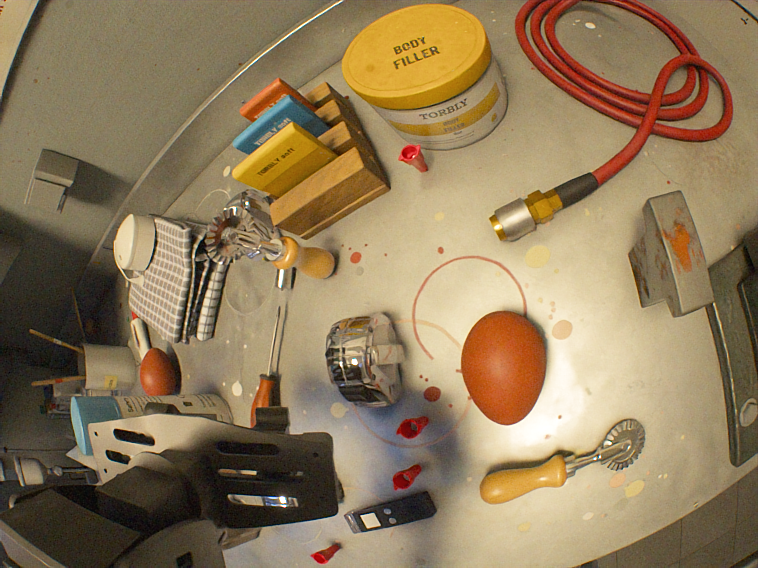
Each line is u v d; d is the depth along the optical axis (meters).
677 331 0.178
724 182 0.152
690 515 0.552
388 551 0.265
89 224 0.481
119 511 0.074
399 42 0.225
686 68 0.158
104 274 0.597
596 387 0.210
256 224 0.341
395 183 0.314
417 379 0.281
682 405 0.165
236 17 0.278
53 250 0.473
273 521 0.142
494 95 0.236
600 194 0.223
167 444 0.142
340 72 0.372
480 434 0.249
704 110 0.156
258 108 0.281
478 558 0.224
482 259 0.267
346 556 0.285
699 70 0.145
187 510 0.104
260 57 0.330
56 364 0.897
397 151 0.317
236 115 0.407
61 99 0.235
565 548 0.188
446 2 0.305
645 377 0.189
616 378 0.203
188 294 0.372
